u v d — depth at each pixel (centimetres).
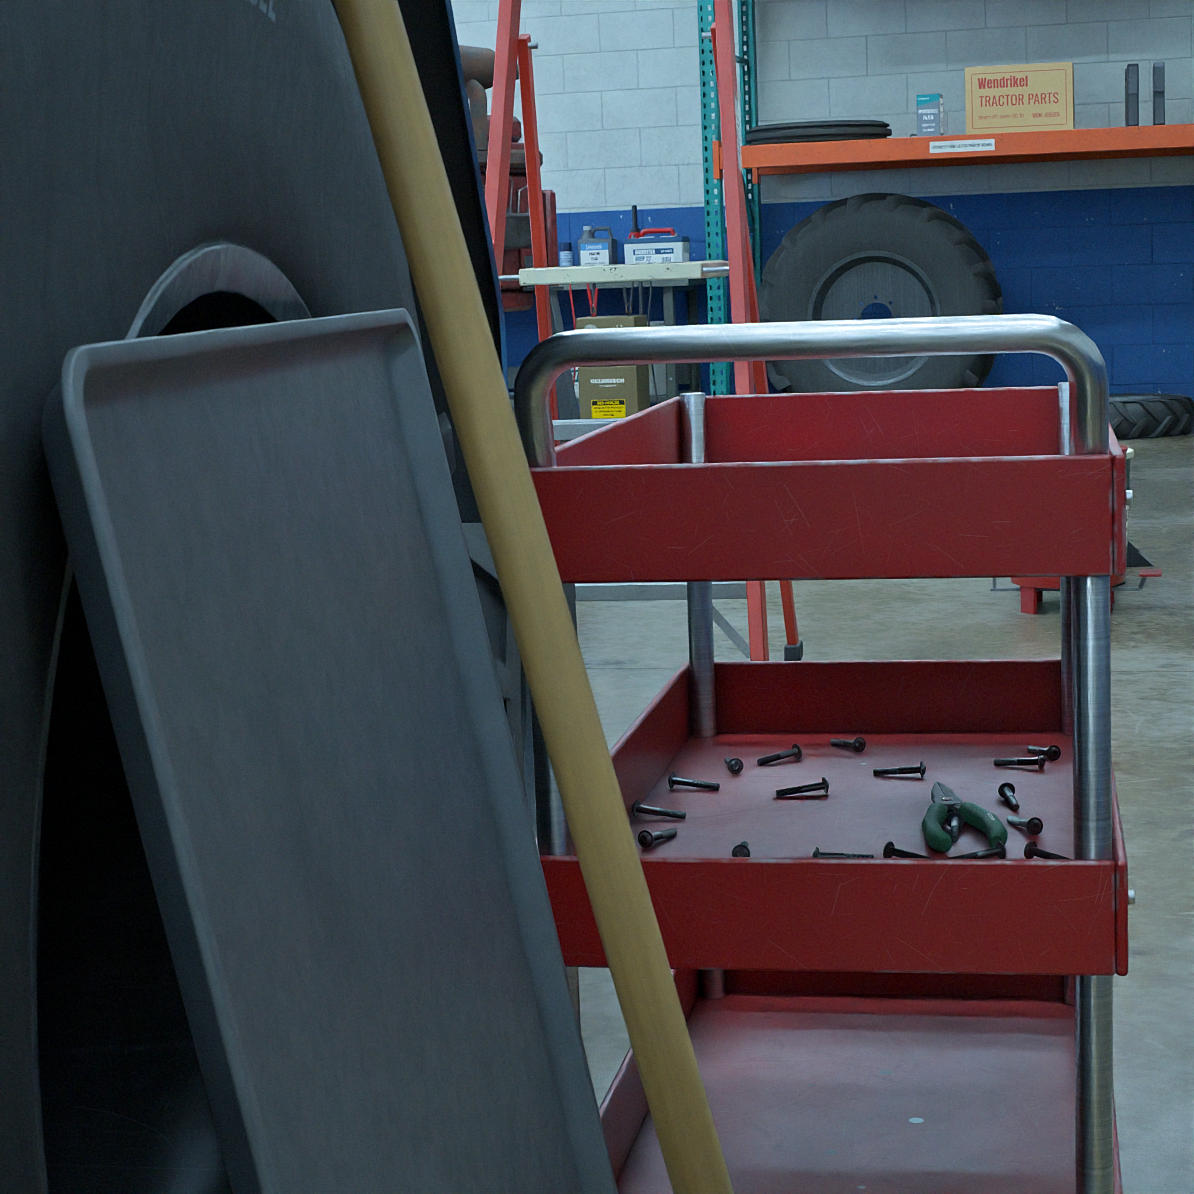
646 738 203.5
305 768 102.5
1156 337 1164.3
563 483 151.9
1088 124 1157.3
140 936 140.2
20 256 79.4
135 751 80.4
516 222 907.9
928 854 179.5
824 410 223.2
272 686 100.1
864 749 218.7
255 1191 82.2
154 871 81.4
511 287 927.0
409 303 146.3
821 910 152.9
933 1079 206.1
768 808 196.8
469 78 889.0
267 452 106.9
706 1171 94.4
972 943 151.3
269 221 113.1
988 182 1174.2
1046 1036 216.1
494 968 131.3
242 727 94.7
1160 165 1151.4
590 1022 279.4
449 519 138.3
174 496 92.2
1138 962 293.6
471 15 1230.0
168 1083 136.8
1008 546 147.1
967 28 1165.4
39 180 81.1
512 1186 124.6
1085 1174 153.3
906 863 151.4
